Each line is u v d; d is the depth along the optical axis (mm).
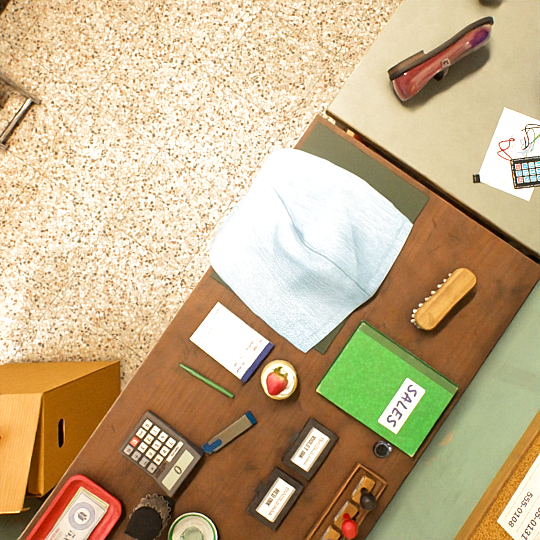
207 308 784
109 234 1574
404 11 807
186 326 783
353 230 771
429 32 805
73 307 1563
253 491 770
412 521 678
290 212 782
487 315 783
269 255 773
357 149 792
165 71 1600
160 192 1581
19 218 1577
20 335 1559
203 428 775
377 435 774
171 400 777
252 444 773
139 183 1582
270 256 773
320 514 768
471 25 712
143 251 1572
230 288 781
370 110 799
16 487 979
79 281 1567
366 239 779
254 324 783
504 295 784
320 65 1600
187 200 1579
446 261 787
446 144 796
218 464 772
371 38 1604
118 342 1558
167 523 768
